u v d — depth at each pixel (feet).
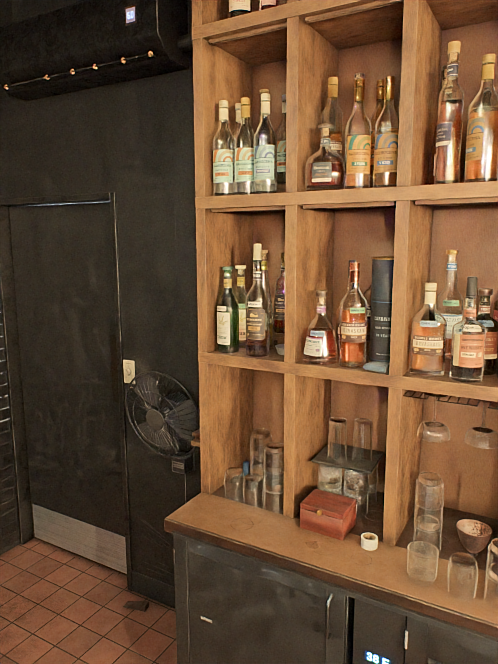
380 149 5.010
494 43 5.241
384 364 5.268
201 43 5.636
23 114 8.905
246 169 5.706
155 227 7.854
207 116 5.820
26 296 9.870
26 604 8.882
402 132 4.753
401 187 4.817
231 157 5.821
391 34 5.554
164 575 8.793
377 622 4.883
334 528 5.481
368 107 5.933
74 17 7.243
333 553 5.238
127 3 6.761
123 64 7.114
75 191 8.560
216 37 5.614
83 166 8.396
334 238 6.348
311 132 5.541
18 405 10.290
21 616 8.598
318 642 5.215
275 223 6.708
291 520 5.859
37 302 9.740
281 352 6.011
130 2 6.737
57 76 7.619
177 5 6.870
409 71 4.652
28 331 9.985
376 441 6.449
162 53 6.784
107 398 9.186
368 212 6.101
